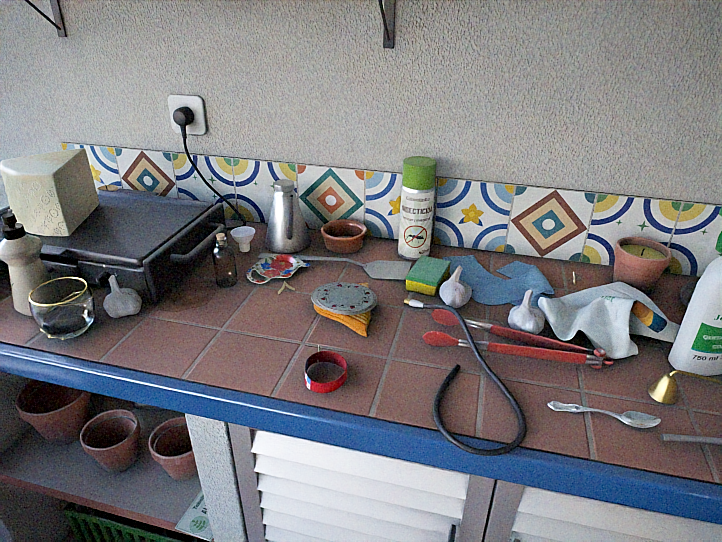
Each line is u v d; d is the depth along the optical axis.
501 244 1.076
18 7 1.095
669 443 0.645
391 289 0.957
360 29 0.947
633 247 0.973
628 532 0.678
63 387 1.202
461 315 0.886
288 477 0.803
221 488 0.860
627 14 0.832
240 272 1.005
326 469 0.786
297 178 1.120
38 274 0.850
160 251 0.896
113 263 0.890
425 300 0.926
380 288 0.959
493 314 0.890
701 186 0.930
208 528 0.984
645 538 0.690
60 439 1.137
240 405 0.705
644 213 0.972
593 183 0.977
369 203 1.106
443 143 1.012
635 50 0.854
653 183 0.949
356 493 0.780
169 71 1.081
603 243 1.020
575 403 0.706
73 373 0.766
